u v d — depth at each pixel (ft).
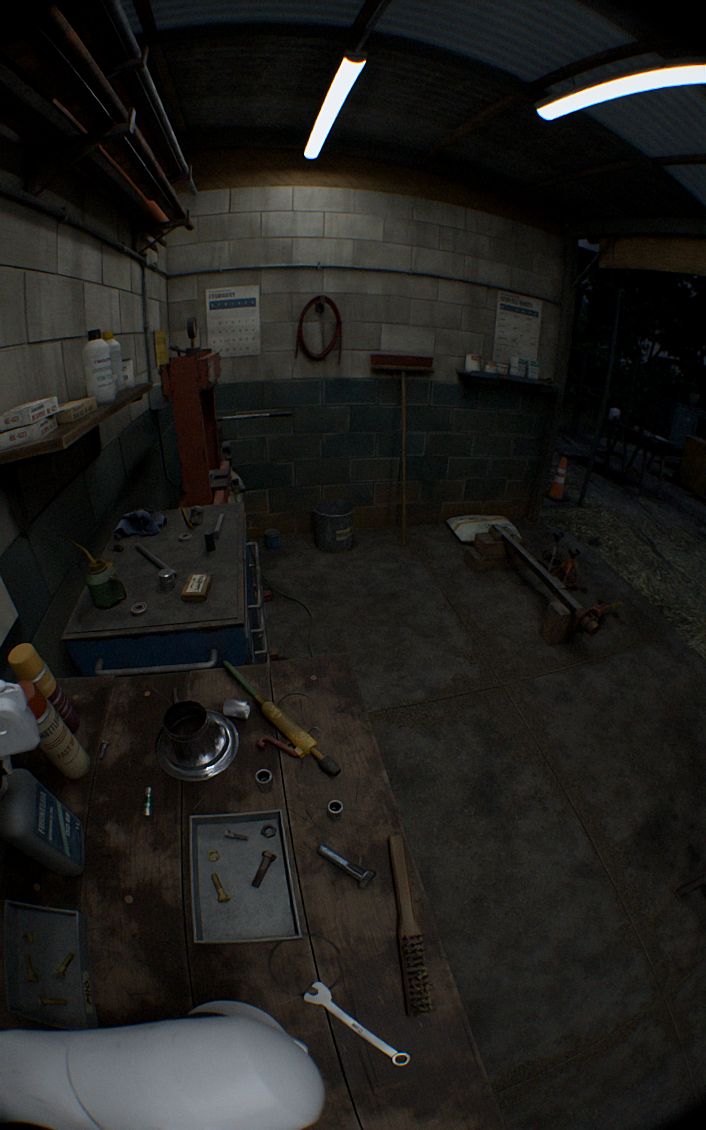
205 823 1.727
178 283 6.460
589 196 5.084
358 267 6.944
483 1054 1.773
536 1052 1.628
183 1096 0.182
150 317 5.545
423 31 1.297
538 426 9.972
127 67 0.799
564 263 7.288
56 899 1.216
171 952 1.148
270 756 2.129
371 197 6.041
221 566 3.454
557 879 3.522
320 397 8.594
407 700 6.077
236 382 8.027
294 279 6.954
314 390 8.475
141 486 5.495
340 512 9.970
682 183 2.665
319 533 9.502
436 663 6.735
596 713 5.641
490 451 10.168
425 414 9.283
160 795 1.853
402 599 8.214
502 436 9.972
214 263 6.397
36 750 1.940
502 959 2.787
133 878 1.431
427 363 8.371
